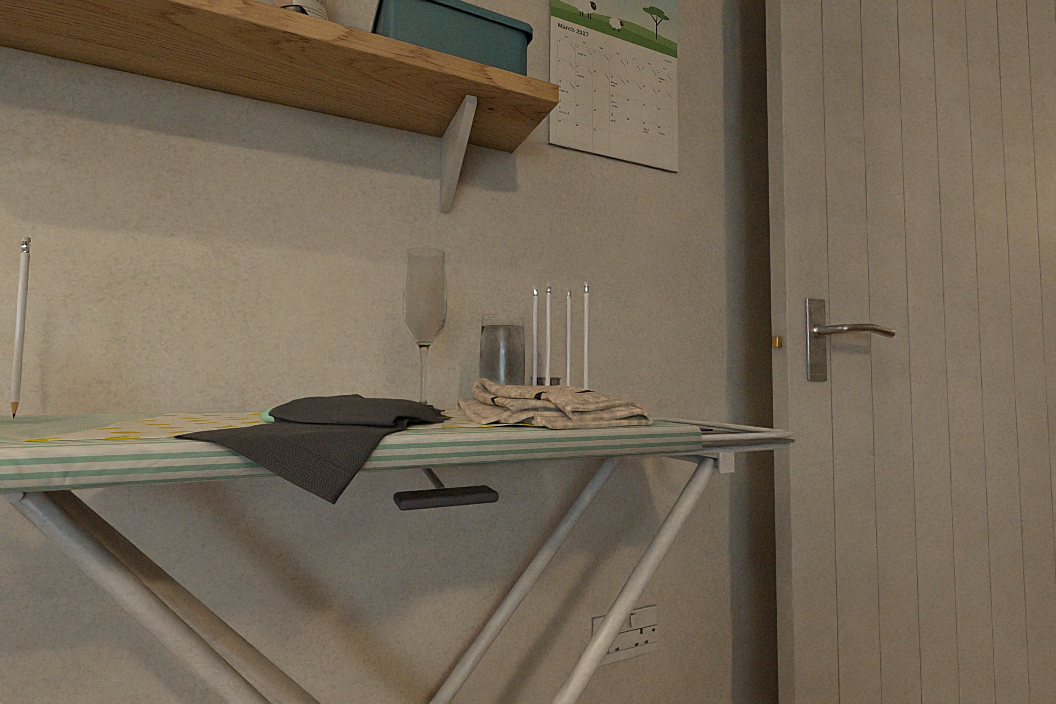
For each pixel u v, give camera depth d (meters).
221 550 0.692
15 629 0.603
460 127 0.741
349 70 0.665
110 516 0.644
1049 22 1.152
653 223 1.022
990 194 1.067
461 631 0.821
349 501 0.761
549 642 0.883
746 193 1.133
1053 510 1.066
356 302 0.780
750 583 1.079
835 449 0.918
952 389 1.006
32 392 0.620
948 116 1.045
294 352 0.741
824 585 0.894
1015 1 1.123
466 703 0.818
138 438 0.361
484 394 0.583
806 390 0.907
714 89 1.109
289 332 0.740
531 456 0.450
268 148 0.741
